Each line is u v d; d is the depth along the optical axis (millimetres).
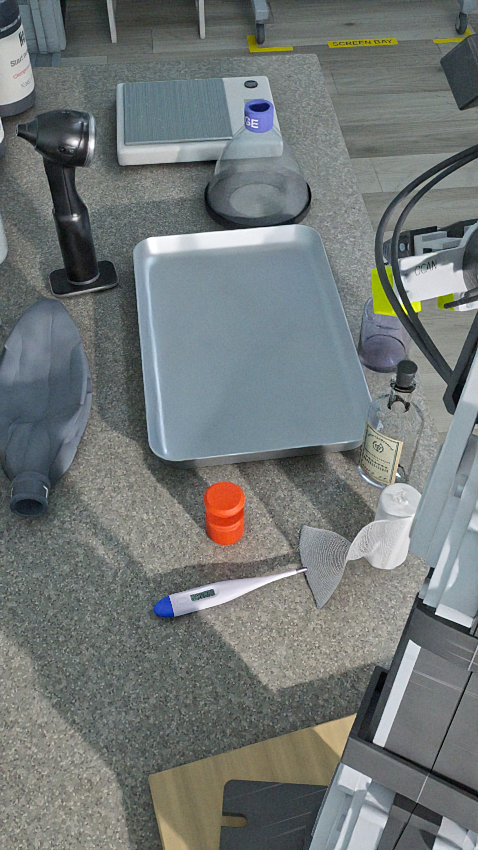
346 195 968
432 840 364
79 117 729
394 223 2397
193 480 710
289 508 692
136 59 2999
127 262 891
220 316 834
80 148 731
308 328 823
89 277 852
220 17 3207
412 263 516
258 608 634
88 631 622
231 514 635
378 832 368
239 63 1163
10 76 1020
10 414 731
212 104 1038
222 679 599
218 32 3130
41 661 607
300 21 3187
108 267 874
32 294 859
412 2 3291
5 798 547
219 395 767
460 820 354
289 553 665
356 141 2665
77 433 734
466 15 3070
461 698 327
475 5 3008
